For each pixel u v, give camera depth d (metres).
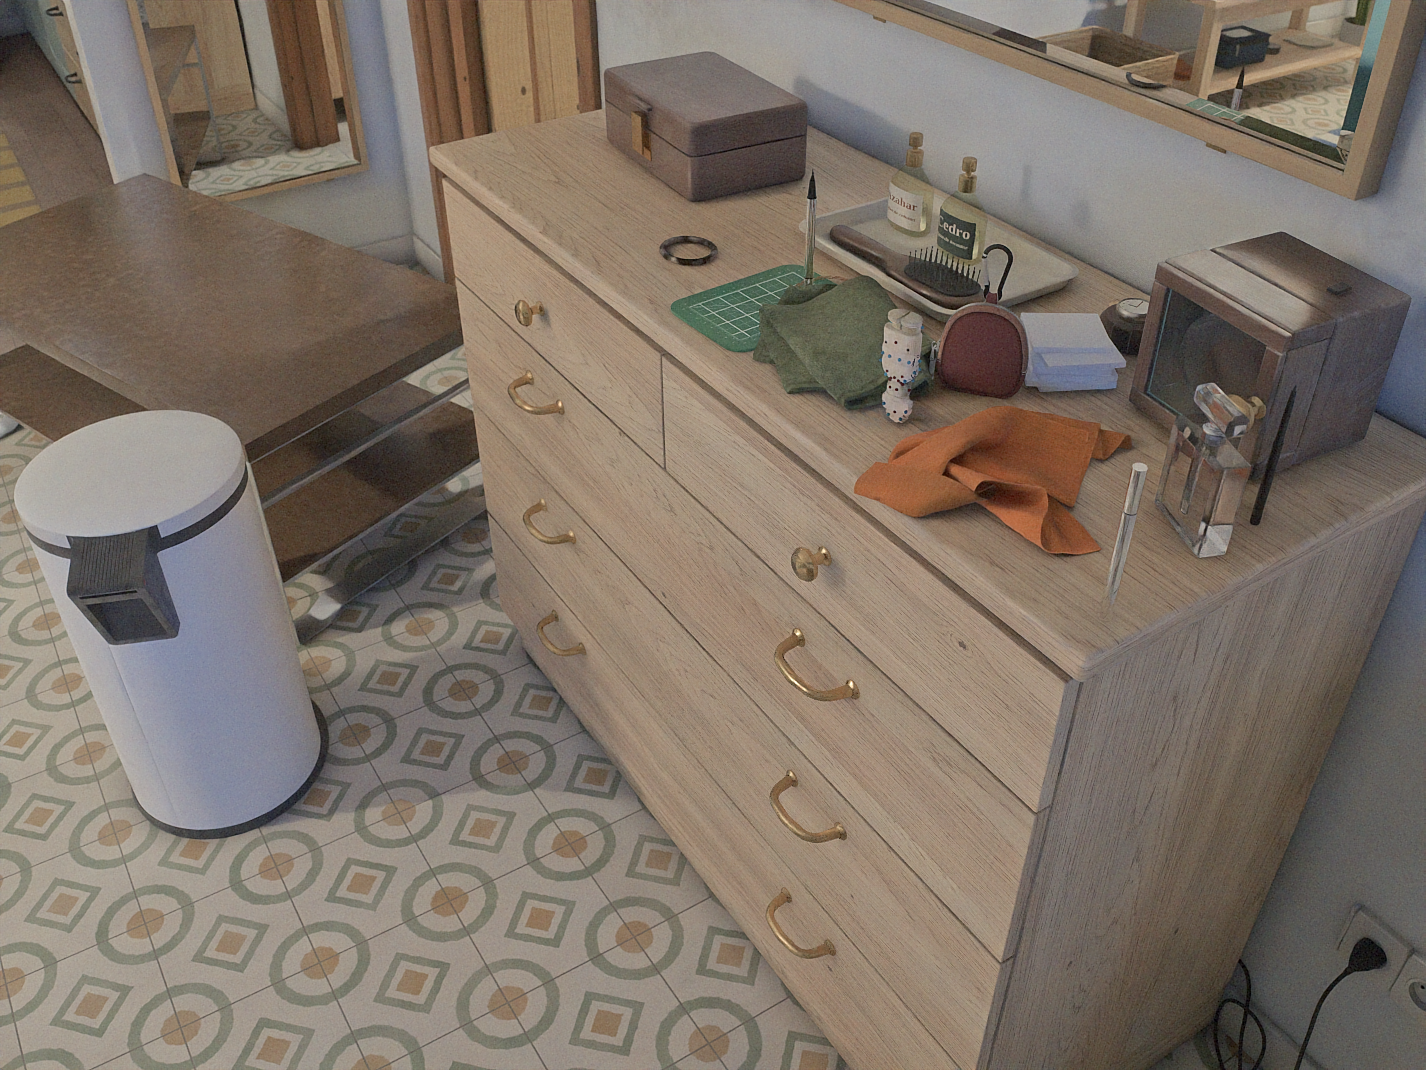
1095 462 1.120
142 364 2.263
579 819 1.997
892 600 1.129
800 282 1.395
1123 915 1.285
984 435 1.088
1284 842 1.457
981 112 1.525
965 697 1.081
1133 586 0.984
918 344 1.111
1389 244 1.134
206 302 2.453
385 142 3.389
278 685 1.915
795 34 1.784
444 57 3.028
